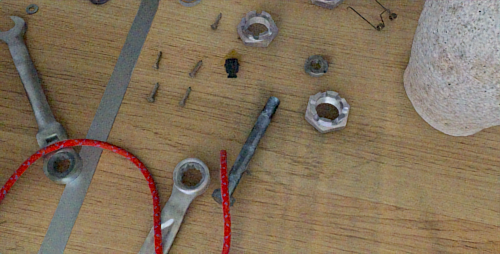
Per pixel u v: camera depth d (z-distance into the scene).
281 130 0.467
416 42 0.400
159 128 0.470
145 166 0.443
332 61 0.508
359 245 0.411
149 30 0.533
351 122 0.471
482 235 0.414
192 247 0.411
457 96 0.371
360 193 0.434
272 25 0.510
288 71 0.502
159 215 0.407
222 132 0.467
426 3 0.378
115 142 0.463
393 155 0.453
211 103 0.484
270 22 0.512
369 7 0.545
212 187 0.439
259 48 0.518
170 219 0.411
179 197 0.420
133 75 0.502
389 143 0.459
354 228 0.418
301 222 0.421
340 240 0.413
